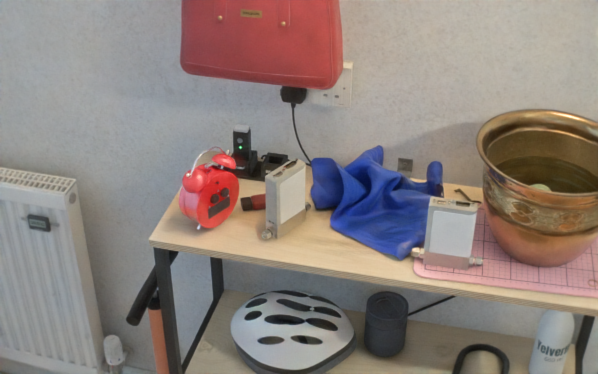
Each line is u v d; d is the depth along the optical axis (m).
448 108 1.679
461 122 1.689
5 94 1.927
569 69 1.571
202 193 1.551
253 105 1.784
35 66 1.863
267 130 1.810
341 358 1.815
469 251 1.493
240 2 1.525
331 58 1.549
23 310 2.172
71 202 1.945
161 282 1.658
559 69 1.576
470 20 1.568
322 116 1.759
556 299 1.458
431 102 1.681
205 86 1.787
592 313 1.444
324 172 1.634
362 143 1.771
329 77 1.567
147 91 1.828
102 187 2.008
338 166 1.602
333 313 1.834
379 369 1.843
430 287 1.497
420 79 1.660
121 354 2.207
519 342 1.905
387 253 1.563
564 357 1.767
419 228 1.562
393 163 1.779
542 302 1.456
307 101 1.708
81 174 2.002
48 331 2.192
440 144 1.728
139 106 1.855
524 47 1.570
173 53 1.761
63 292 2.093
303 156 1.824
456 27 1.583
